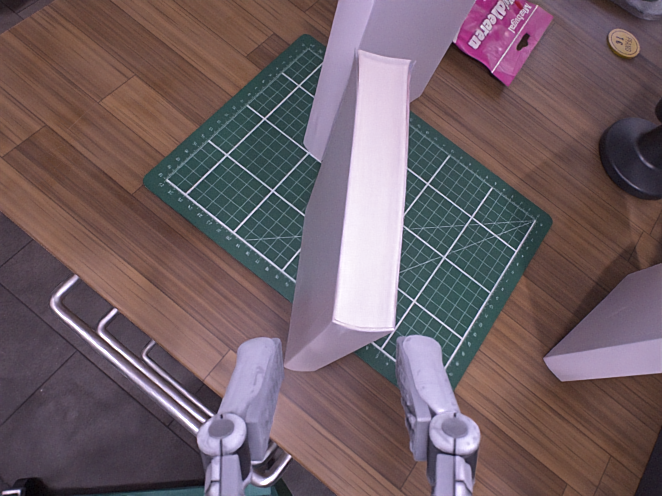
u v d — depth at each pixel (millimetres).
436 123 446
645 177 452
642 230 452
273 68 428
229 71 421
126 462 1103
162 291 347
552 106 482
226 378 336
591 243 435
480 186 429
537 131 467
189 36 425
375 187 190
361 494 328
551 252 424
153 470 1108
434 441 108
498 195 429
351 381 352
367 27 265
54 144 368
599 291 420
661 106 401
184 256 359
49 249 342
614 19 545
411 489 335
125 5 423
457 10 336
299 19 456
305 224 366
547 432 368
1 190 349
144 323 338
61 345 1158
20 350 1137
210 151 389
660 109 403
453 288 390
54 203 353
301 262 347
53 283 1201
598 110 493
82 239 349
